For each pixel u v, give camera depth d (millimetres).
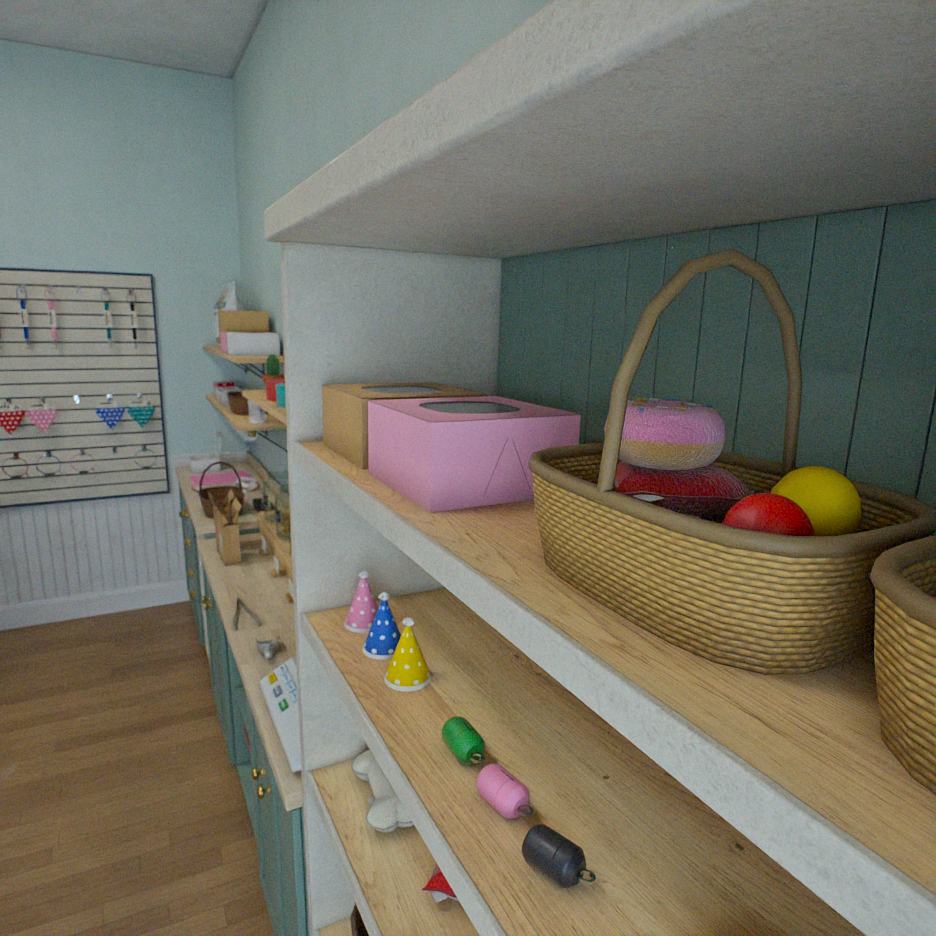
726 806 311
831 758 313
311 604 1168
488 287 1200
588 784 745
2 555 3615
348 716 1257
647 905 586
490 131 410
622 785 745
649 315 433
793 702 361
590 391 1001
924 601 275
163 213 3632
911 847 257
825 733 333
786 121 369
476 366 1224
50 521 3696
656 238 850
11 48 3147
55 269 3421
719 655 399
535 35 348
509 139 426
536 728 848
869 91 317
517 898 591
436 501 710
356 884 988
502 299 1207
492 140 430
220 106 3649
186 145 3612
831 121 365
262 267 3285
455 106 434
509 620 486
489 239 935
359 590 1108
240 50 3247
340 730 1255
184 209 3679
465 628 1124
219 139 3684
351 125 1928
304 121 2379
